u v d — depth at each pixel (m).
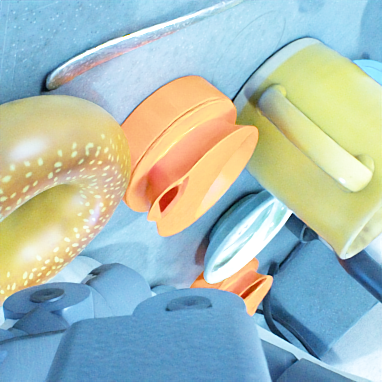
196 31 0.322
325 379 0.086
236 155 0.371
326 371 0.087
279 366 0.091
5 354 0.103
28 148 0.237
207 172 0.336
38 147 0.239
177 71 0.334
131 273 0.171
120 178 0.284
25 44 0.247
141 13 0.282
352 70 0.392
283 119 0.351
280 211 0.579
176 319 0.051
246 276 0.612
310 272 0.821
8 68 0.250
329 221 0.381
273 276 0.757
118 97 0.313
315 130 0.340
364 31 0.476
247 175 0.513
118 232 0.419
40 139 0.240
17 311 0.148
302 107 0.378
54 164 0.244
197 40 0.328
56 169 0.246
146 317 0.052
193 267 0.579
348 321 0.797
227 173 0.377
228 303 0.112
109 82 0.300
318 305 0.805
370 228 0.432
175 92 0.331
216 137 0.325
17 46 0.245
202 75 0.355
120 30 0.280
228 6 0.297
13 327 0.139
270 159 0.390
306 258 0.829
